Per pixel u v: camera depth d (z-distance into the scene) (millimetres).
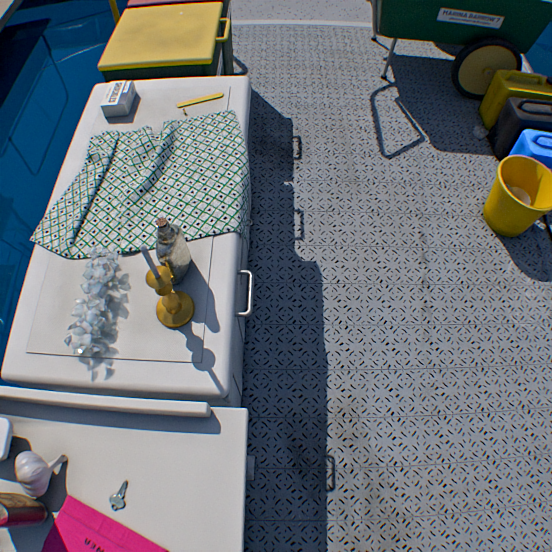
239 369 1300
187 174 1120
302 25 2488
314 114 2078
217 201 1075
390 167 1905
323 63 2285
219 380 870
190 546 486
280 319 1572
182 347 902
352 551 1192
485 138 2001
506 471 1280
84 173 1126
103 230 1043
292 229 1759
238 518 503
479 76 2011
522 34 1797
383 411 1403
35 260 1016
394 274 1648
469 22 1783
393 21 1839
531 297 1584
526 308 1562
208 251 1011
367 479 1299
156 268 773
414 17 1803
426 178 1874
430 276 1640
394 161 1923
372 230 1745
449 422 1374
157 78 1394
